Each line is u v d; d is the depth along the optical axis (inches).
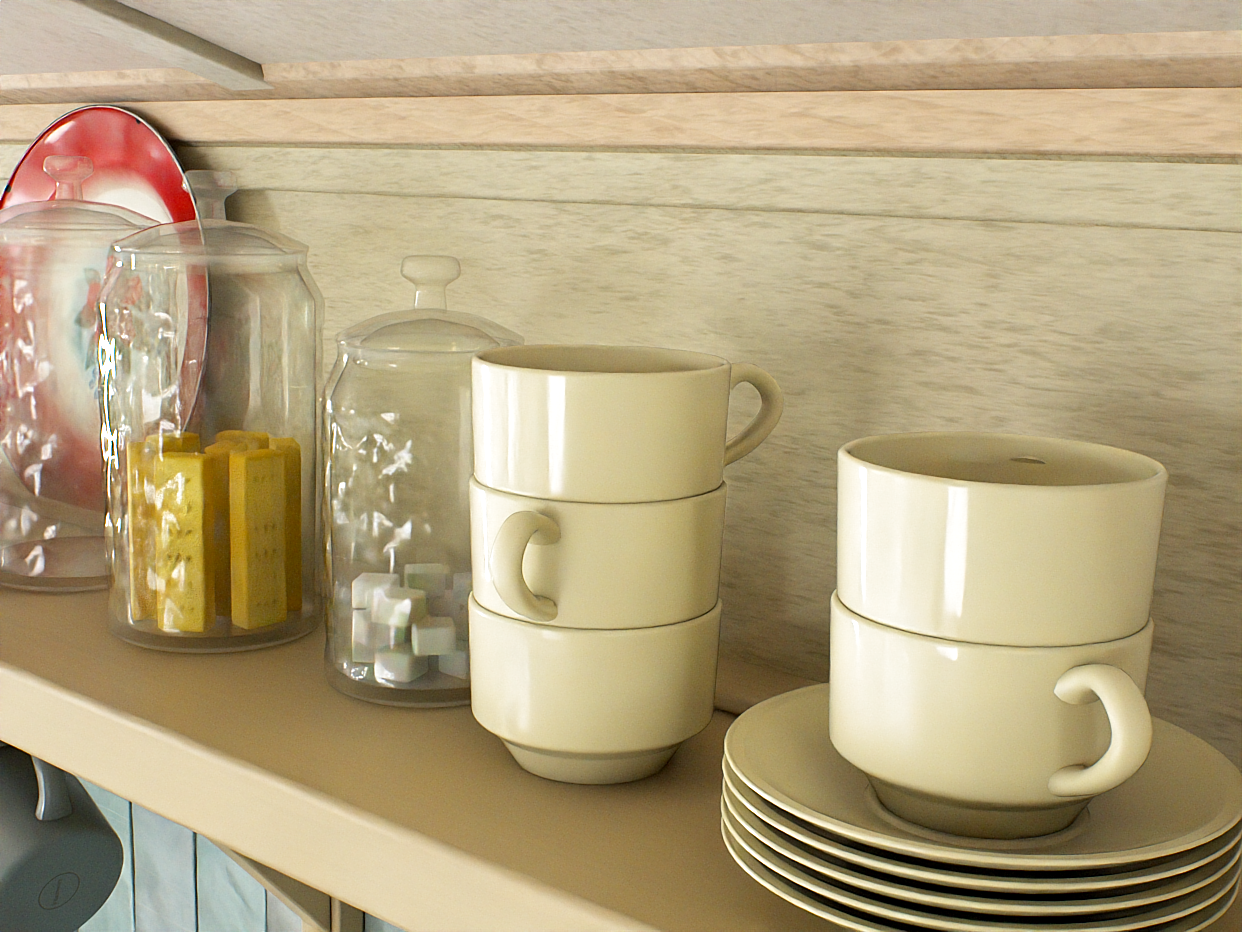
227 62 30.16
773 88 24.27
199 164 34.42
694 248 26.56
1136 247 21.75
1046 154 22.03
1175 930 15.74
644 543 20.12
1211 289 21.16
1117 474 17.84
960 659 15.91
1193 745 18.31
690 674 20.91
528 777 21.43
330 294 32.61
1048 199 22.16
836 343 25.00
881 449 18.36
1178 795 17.36
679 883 18.33
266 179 33.05
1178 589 21.92
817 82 23.56
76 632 27.41
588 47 25.24
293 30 27.79
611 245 27.70
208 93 32.83
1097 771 15.42
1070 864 14.97
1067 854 15.81
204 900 37.72
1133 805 17.52
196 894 38.02
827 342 25.11
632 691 20.43
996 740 15.98
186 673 25.38
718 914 17.58
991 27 20.66
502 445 20.33
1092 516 15.64
